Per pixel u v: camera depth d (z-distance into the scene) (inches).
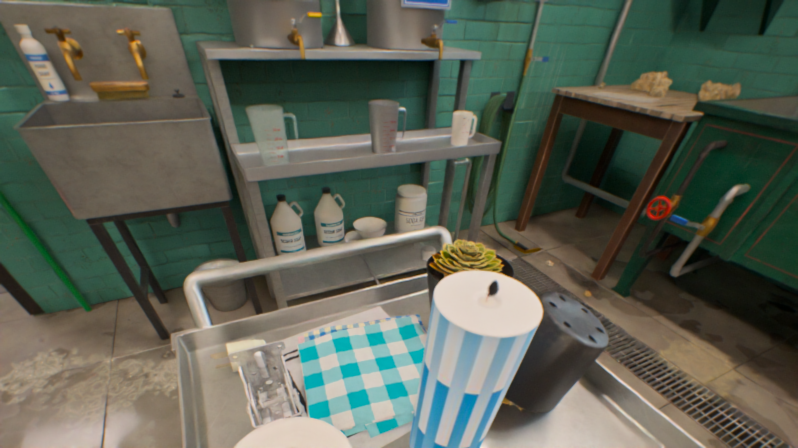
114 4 46.27
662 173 66.03
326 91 63.34
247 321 18.76
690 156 59.03
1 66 45.54
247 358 14.73
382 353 18.22
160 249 68.54
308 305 19.87
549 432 15.74
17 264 60.09
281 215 65.93
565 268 86.99
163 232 66.79
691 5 83.72
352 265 70.72
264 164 49.94
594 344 13.08
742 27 77.46
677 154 94.96
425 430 12.47
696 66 86.19
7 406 51.73
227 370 17.68
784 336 70.72
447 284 9.65
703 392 60.33
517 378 14.53
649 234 69.82
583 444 15.35
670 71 90.99
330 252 20.61
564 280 82.92
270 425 11.04
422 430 12.68
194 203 49.79
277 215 66.08
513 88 78.85
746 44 77.69
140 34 45.77
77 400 52.97
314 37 48.11
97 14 45.71
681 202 62.13
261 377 15.82
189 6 49.30
